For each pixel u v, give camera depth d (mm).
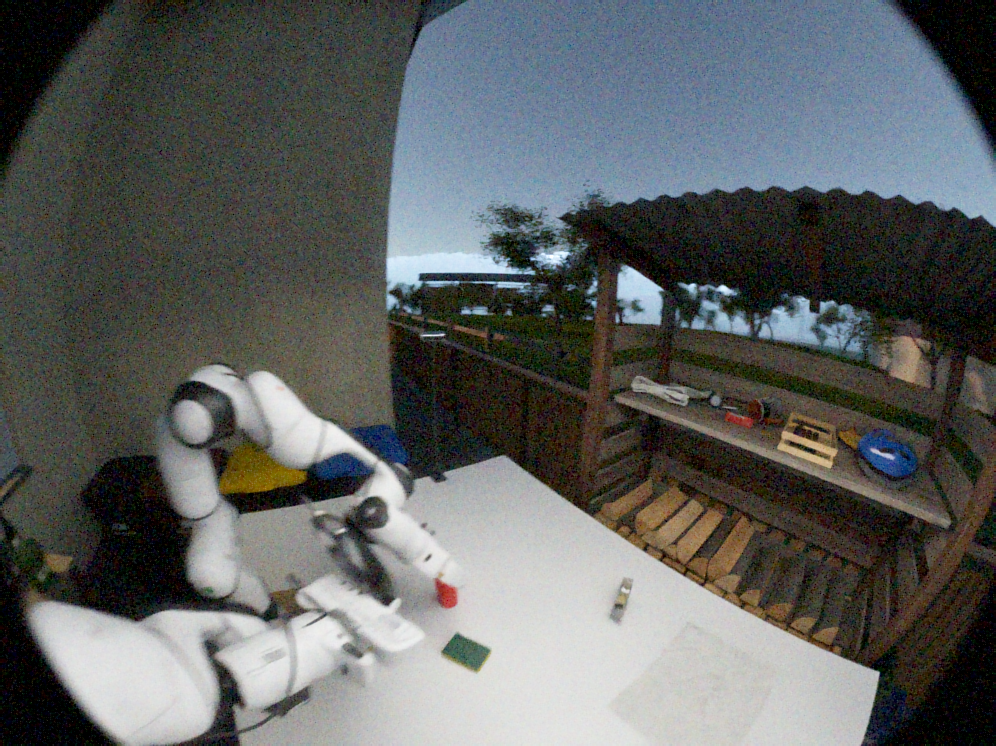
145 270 895
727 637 466
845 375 667
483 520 1066
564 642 570
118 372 867
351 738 256
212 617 169
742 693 284
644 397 1169
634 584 738
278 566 689
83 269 545
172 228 948
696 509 1126
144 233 826
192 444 285
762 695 249
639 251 1119
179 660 64
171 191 866
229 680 112
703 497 1301
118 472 721
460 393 3789
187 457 317
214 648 683
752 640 422
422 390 5274
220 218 1127
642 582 740
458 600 707
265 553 722
